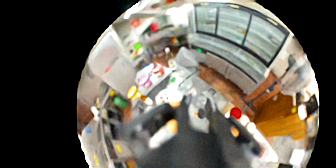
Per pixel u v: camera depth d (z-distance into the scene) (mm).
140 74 921
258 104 1454
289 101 490
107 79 634
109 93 850
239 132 69
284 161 795
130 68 1024
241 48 908
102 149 422
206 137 52
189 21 1333
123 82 1076
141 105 649
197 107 605
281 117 630
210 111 94
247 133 65
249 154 51
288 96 540
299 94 326
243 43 799
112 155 514
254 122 1314
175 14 1061
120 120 1483
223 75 1732
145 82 529
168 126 532
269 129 997
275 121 778
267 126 1015
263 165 400
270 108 991
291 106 421
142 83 526
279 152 981
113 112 1322
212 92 641
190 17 1158
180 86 640
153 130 59
